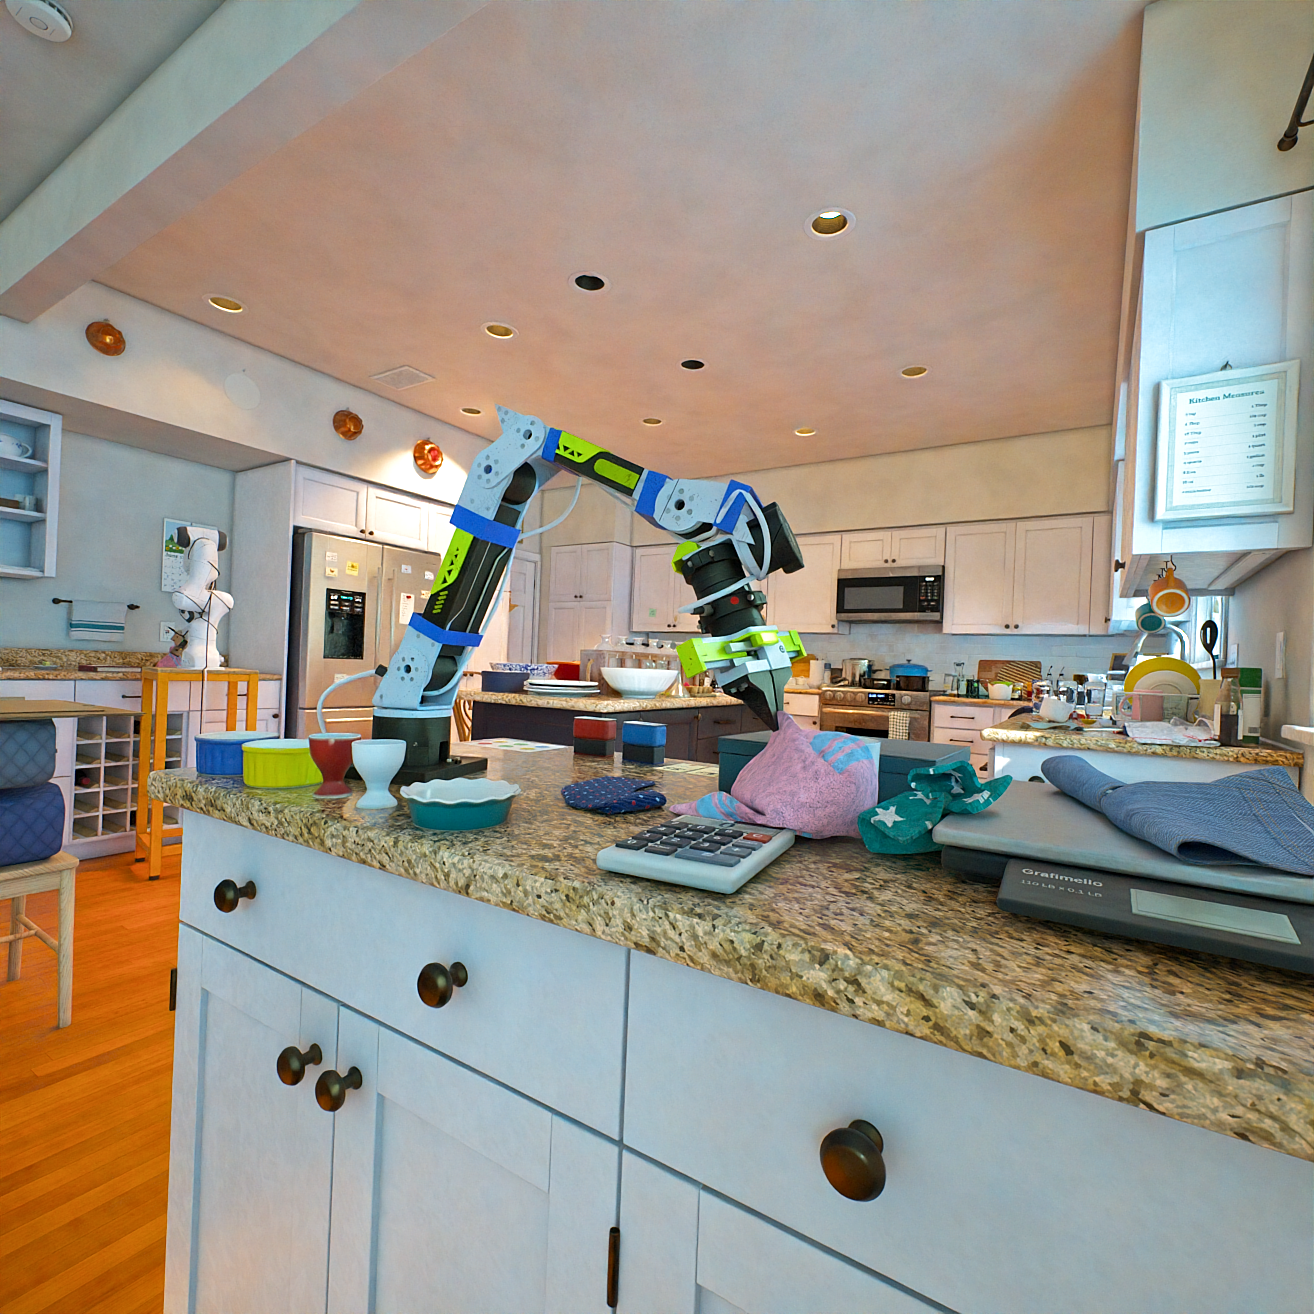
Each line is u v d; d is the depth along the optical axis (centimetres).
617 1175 45.9
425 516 469.8
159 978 210.4
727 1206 41.5
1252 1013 31.0
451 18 144.3
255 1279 71.1
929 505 491.3
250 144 182.5
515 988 51.2
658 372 383.0
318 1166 64.2
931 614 483.7
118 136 207.6
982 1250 33.9
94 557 365.4
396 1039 58.5
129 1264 112.9
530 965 50.4
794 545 67.7
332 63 156.4
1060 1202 32.2
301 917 66.6
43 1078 160.0
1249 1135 26.9
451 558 79.9
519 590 639.2
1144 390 163.8
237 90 168.4
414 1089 57.1
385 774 65.5
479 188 238.6
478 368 386.8
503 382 405.0
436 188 239.5
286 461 391.6
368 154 224.4
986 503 471.3
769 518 66.4
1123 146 209.1
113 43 186.4
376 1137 60.0
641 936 42.3
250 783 72.8
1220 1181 29.1
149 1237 118.2
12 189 248.4
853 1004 35.2
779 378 384.7
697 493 68.4
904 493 500.9
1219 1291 29.1
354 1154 61.2
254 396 369.7
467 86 196.2
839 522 526.5
